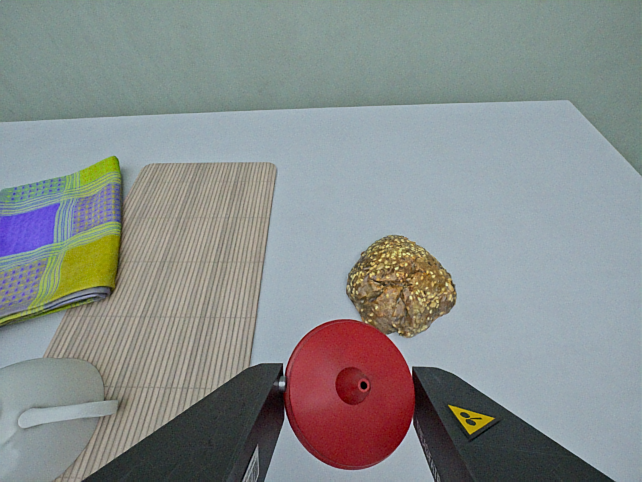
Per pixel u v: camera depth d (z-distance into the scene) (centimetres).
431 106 47.8
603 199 35.5
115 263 30.0
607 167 38.7
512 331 26.5
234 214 34.8
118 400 23.6
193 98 56.2
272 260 31.4
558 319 27.1
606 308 27.6
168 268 30.7
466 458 6.1
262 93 55.7
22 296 27.7
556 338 26.1
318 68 51.6
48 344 26.7
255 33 46.2
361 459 8.1
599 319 27.0
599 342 25.8
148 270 30.6
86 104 56.6
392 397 8.9
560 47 49.1
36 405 19.1
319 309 28.1
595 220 33.6
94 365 25.2
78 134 45.4
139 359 25.4
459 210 34.9
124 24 44.4
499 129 43.9
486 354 25.4
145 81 52.8
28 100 55.3
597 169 38.5
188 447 6.6
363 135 43.7
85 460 21.3
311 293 29.1
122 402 23.5
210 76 52.3
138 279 30.0
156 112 58.7
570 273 29.8
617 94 57.5
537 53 50.0
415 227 33.6
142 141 44.0
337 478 20.8
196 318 27.5
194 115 47.7
